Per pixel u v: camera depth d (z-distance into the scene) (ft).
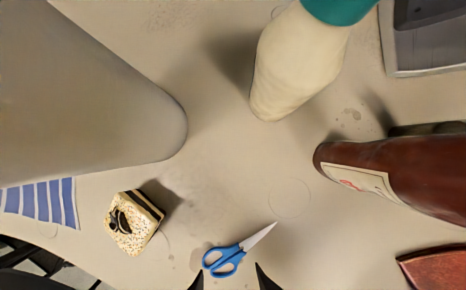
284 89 0.289
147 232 0.541
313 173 0.602
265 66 0.273
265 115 0.519
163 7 0.670
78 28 0.177
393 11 0.498
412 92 0.540
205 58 0.646
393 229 0.555
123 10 0.699
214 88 0.643
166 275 0.679
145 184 0.682
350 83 0.577
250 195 0.631
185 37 0.656
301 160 0.607
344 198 0.586
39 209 0.781
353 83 0.575
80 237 0.743
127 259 0.704
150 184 0.679
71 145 0.181
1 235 3.124
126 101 0.269
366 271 0.570
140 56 0.682
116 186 0.701
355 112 0.577
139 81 0.323
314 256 0.601
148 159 0.467
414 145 0.202
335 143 0.473
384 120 0.560
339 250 0.587
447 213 0.182
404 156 0.210
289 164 0.613
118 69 0.250
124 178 0.695
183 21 0.657
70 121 0.165
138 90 0.309
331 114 0.590
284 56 0.228
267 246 0.624
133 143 0.329
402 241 0.551
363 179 0.322
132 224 0.547
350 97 0.579
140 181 0.685
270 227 0.604
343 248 0.585
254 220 0.630
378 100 0.562
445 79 0.526
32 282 1.257
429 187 0.176
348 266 0.581
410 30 0.491
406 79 0.542
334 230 0.591
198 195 0.655
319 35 0.173
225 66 0.637
